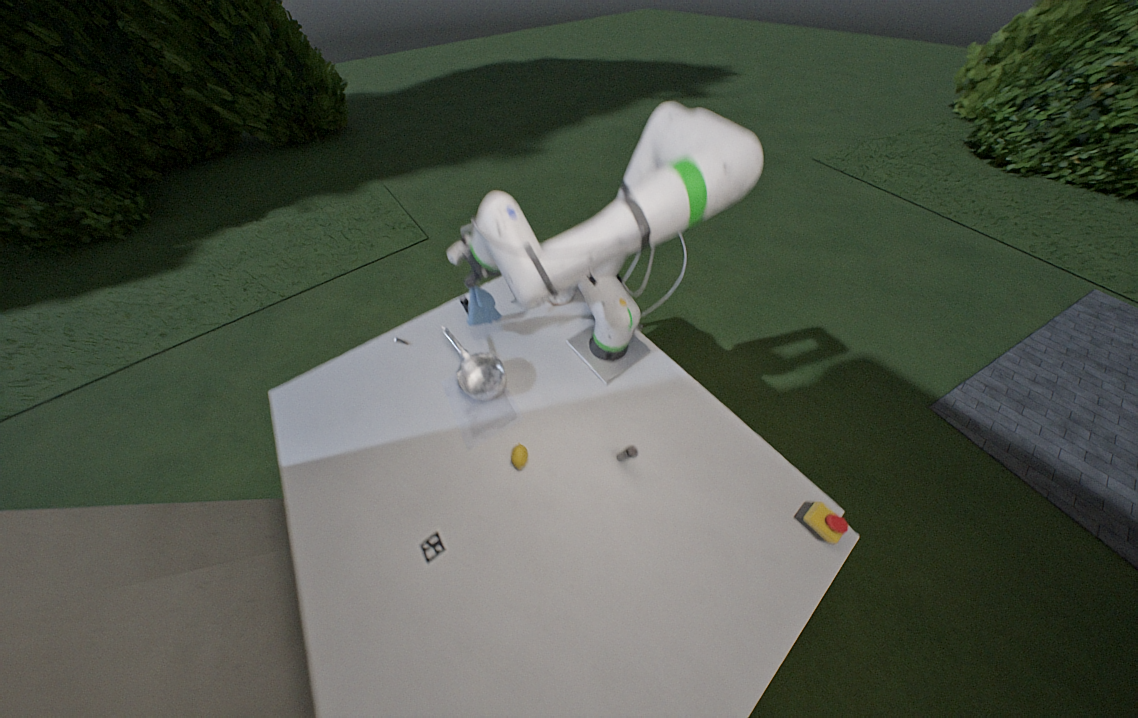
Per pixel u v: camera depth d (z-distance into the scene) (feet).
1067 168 9.567
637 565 2.076
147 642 2.130
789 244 8.273
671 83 17.339
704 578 2.026
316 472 2.497
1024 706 3.348
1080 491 4.549
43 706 1.655
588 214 9.408
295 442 2.652
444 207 9.884
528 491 2.369
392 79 19.458
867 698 3.412
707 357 6.160
